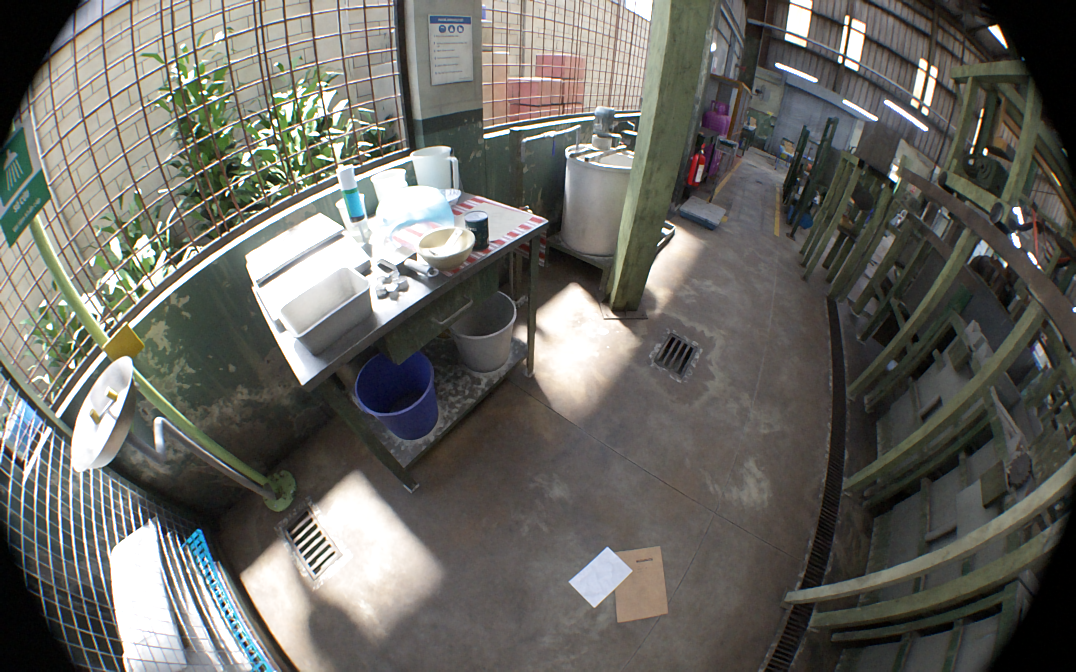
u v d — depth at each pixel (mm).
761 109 7484
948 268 688
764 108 7385
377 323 692
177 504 678
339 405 703
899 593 436
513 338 1552
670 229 2814
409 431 1095
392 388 1232
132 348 376
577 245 2021
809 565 892
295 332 625
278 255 711
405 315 736
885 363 1232
